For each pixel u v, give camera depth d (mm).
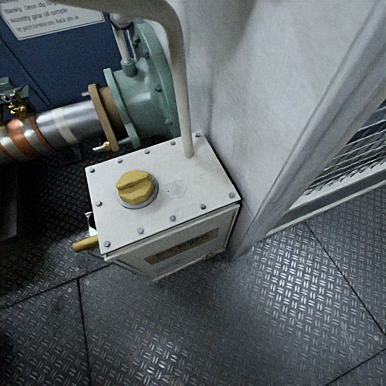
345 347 695
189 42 410
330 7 144
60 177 1060
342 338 707
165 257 552
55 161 1111
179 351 703
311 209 797
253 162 338
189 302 773
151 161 465
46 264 854
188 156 461
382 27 128
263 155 300
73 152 1117
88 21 877
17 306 783
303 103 197
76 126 760
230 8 249
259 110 269
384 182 911
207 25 317
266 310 753
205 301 773
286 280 799
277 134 251
